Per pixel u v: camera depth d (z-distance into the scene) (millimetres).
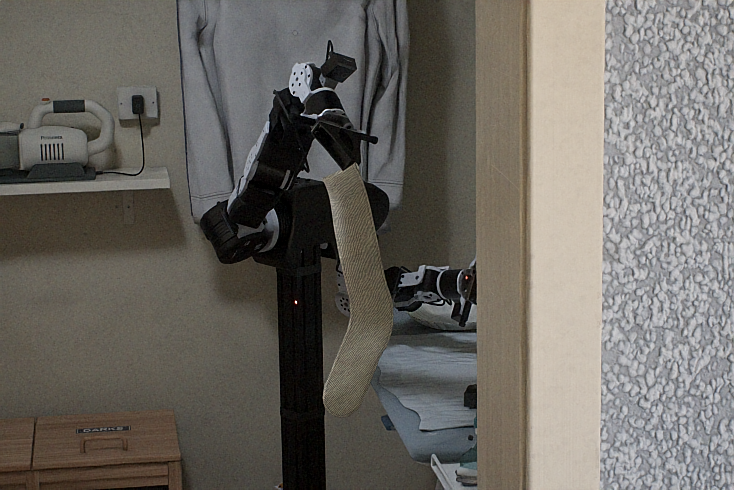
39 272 4011
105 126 3864
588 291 1291
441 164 4104
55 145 3823
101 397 4093
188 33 3746
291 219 3263
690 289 1314
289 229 3262
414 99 4062
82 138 3845
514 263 1308
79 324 4050
